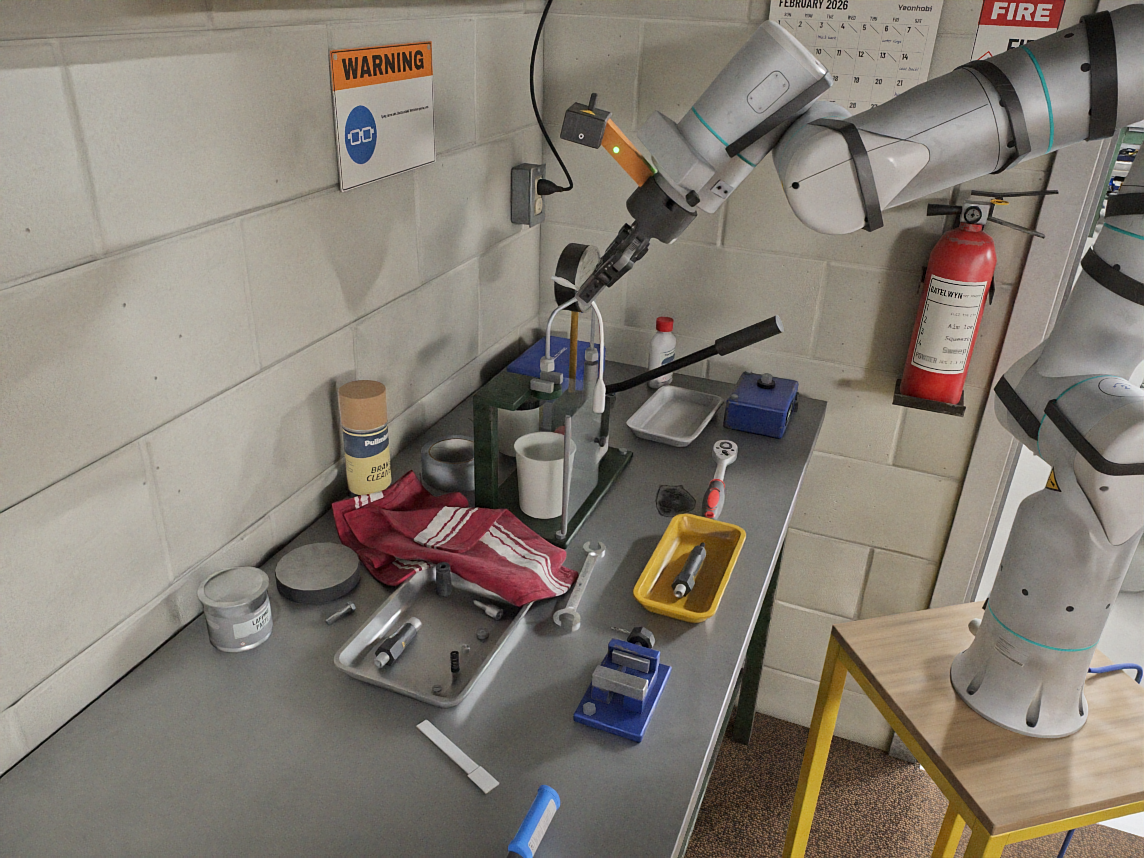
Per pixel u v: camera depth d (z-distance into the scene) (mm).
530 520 1315
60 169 819
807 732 2170
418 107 1352
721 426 1641
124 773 897
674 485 1444
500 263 1744
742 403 1598
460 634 1100
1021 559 1012
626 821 866
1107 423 896
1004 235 1559
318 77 1127
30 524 866
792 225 1691
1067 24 1400
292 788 887
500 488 1394
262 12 1014
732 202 1716
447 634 1099
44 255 822
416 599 1158
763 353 1821
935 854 1559
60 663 935
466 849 832
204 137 973
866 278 1680
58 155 814
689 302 1837
